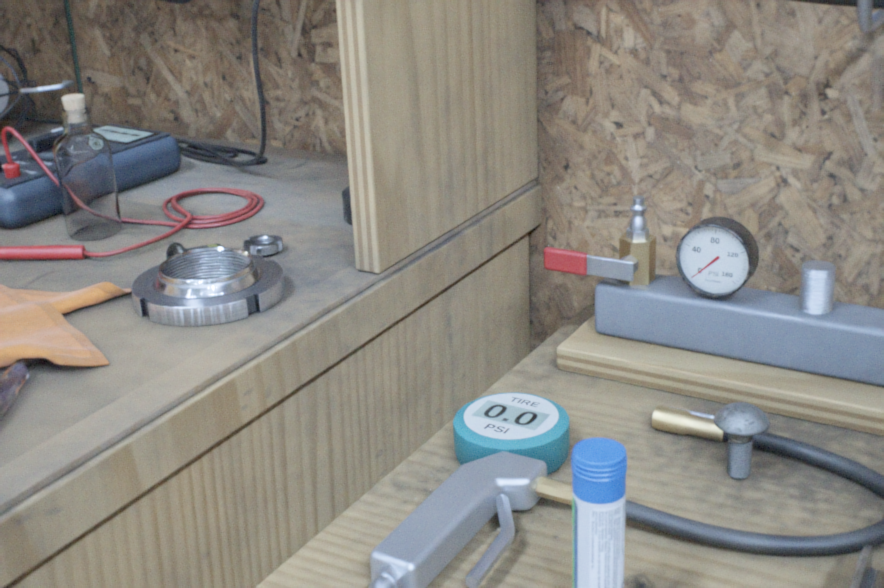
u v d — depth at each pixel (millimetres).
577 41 908
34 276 815
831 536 646
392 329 821
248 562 723
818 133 839
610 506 574
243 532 714
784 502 698
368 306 775
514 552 665
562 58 920
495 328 955
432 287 842
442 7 796
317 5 1020
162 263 759
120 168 969
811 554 645
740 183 881
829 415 774
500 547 645
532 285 1007
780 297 825
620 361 841
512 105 904
